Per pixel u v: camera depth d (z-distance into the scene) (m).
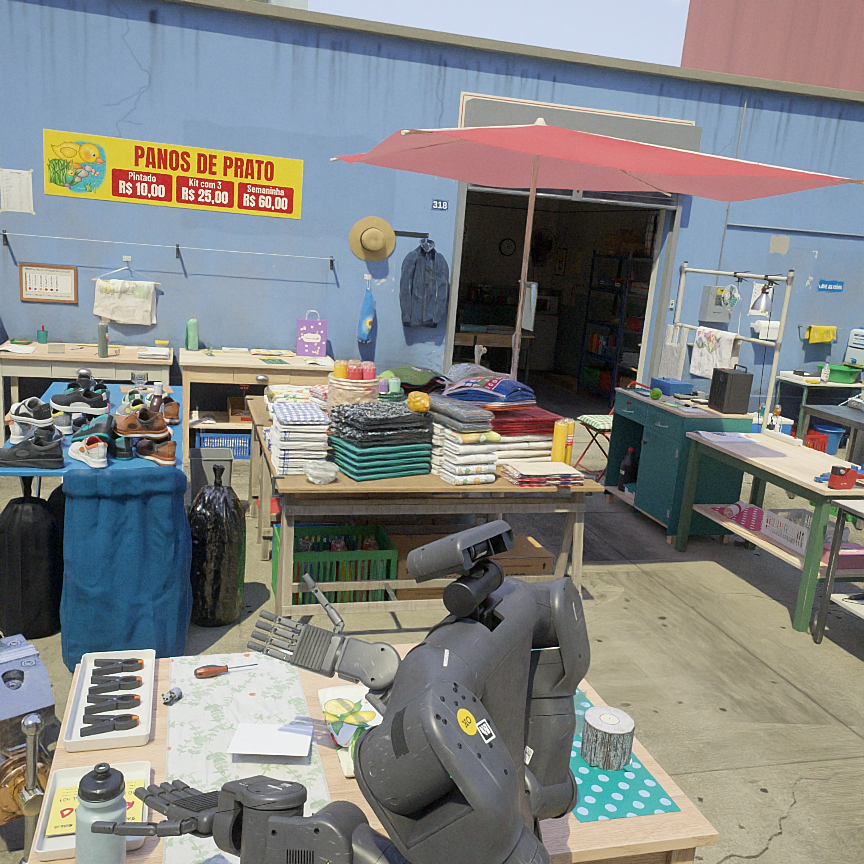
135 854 1.445
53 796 1.559
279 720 1.855
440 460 3.941
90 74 6.373
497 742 0.960
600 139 4.006
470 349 12.475
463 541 1.099
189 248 6.833
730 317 8.307
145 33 6.406
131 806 1.538
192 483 5.125
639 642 4.065
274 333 7.168
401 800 0.943
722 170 3.614
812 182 3.985
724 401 5.392
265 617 1.620
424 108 7.069
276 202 6.926
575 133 4.081
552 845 1.544
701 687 3.692
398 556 4.208
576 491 3.946
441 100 7.091
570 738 1.322
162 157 6.626
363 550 4.081
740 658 3.993
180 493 3.314
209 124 6.663
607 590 4.655
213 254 6.892
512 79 7.208
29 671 2.363
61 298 6.663
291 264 7.074
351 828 1.054
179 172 6.682
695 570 5.068
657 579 4.876
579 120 7.218
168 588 3.364
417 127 7.090
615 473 6.271
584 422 6.654
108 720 1.781
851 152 8.235
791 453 4.899
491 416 4.200
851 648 4.205
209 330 7.022
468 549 1.129
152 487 3.227
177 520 3.327
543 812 1.297
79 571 3.209
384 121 7.008
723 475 5.470
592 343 10.787
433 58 6.997
